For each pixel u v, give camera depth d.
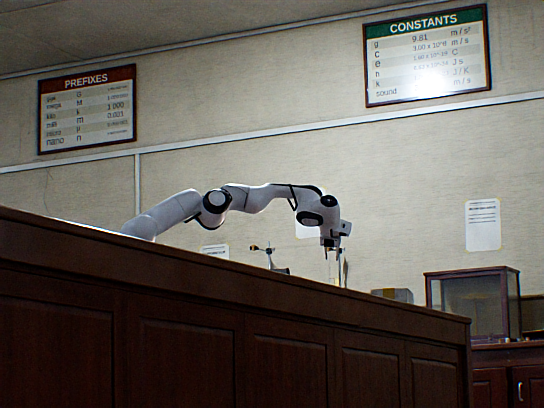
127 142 9.307
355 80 8.630
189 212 5.736
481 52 8.282
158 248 3.731
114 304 3.565
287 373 4.391
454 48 8.363
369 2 8.506
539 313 7.895
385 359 5.109
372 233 8.425
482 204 8.143
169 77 9.238
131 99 9.337
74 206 9.419
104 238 3.507
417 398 5.350
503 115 8.169
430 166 8.324
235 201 5.785
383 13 8.615
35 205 9.564
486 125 8.207
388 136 8.475
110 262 3.533
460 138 8.267
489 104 8.202
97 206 9.336
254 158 8.862
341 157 8.593
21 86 9.774
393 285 8.314
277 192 5.881
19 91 9.775
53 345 3.311
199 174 9.023
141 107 9.300
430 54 8.426
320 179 8.634
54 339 3.317
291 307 4.423
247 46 9.009
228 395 4.040
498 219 8.086
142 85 9.323
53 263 3.315
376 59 8.581
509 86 8.180
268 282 4.299
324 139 8.663
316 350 4.596
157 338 3.729
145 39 9.120
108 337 3.522
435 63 8.403
